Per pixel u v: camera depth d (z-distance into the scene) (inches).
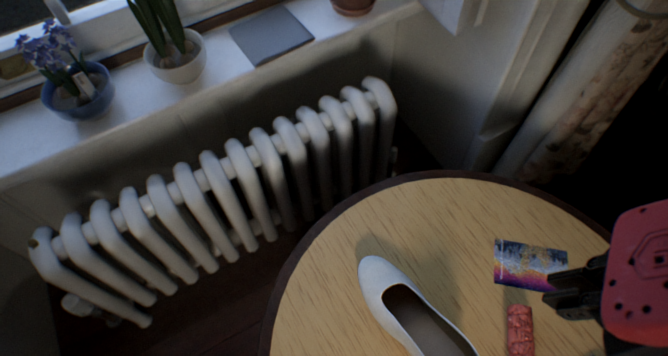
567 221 28.17
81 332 48.53
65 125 34.13
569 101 39.06
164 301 50.00
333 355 24.52
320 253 27.85
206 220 37.83
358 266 27.26
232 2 38.57
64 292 51.05
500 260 26.97
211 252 46.98
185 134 48.13
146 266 38.97
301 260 27.65
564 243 27.38
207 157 36.52
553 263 26.70
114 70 37.33
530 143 45.03
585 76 36.38
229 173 37.20
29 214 45.25
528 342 23.22
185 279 44.76
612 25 32.55
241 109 49.89
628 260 11.32
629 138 54.17
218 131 50.22
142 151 46.93
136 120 34.22
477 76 42.54
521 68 39.95
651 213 11.67
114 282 37.91
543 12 34.20
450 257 27.27
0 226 44.23
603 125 46.69
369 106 39.39
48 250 33.10
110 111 34.68
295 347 24.85
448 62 45.89
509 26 35.74
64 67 33.39
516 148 46.64
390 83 60.70
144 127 36.14
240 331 47.93
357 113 39.55
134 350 47.28
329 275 27.04
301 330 25.34
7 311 42.08
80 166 44.06
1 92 34.01
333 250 27.91
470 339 24.61
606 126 46.89
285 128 37.68
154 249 37.28
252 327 48.06
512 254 27.14
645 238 11.29
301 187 42.42
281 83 49.96
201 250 41.79
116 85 36.18
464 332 24.83
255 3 39.46
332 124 39.50
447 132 52.64
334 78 54.17
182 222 36.64
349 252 27.78
